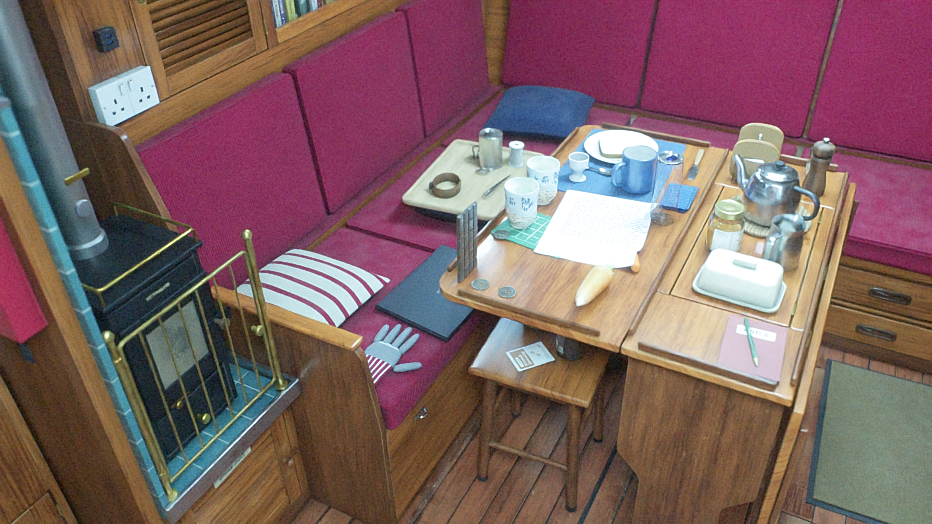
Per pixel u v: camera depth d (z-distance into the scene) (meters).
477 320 2.003
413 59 2.585
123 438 1.346
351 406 1.694
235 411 1.685
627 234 1.682
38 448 1.533
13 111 1.255
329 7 2.217
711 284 1.486
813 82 2.593
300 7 2.157
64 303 1.165
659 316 1.452
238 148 1.924
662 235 1.678
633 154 1.831
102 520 1.604
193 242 1.458
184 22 1.771
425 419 1.901
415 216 2.312
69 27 1.519
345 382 1.655
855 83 2.528
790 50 2.588
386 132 2.481
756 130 1.866
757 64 2.643
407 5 2.533
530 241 1.667
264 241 2.069
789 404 1.278
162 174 1.740
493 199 2.256
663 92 2.824
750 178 1.691
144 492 1.429
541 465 2.093
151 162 1.712
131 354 1.373
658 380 1.440
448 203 2.242
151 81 1.694
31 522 1.563
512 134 2.698
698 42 2.711
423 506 1.993
